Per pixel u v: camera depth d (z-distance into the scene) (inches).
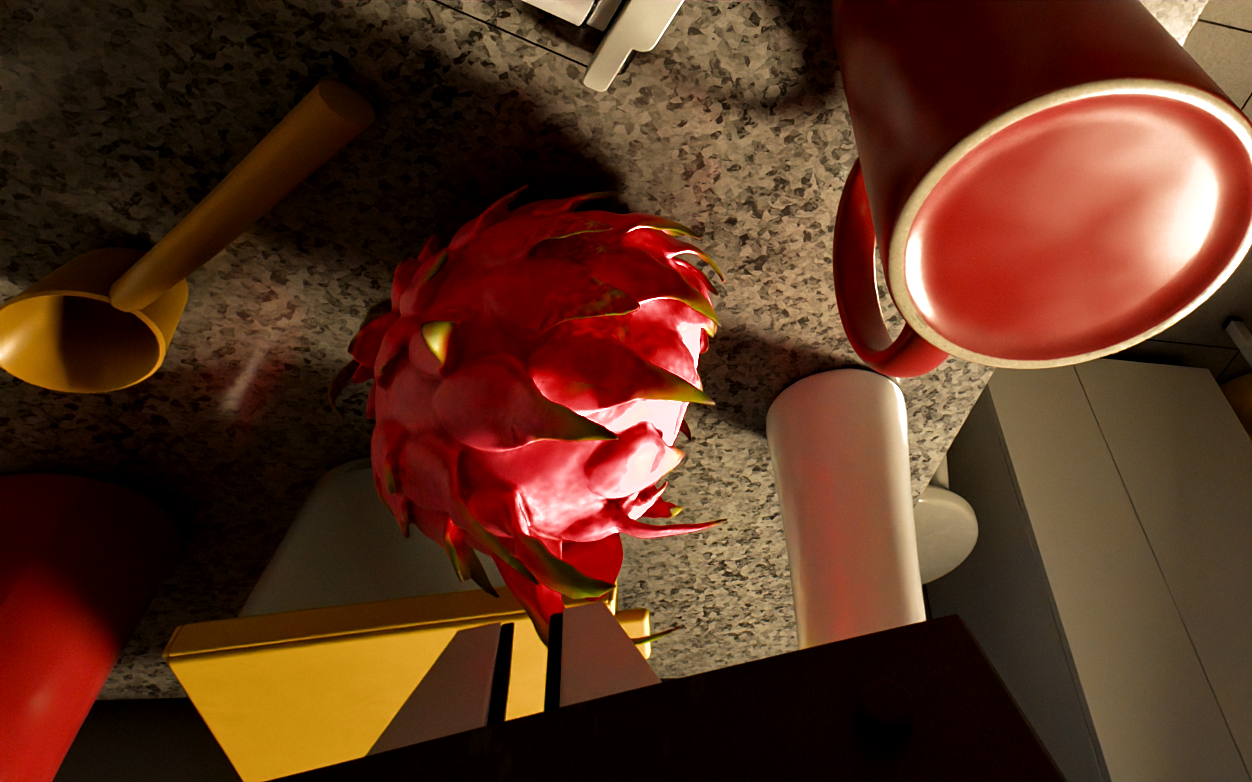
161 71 8.58
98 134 8.85
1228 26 55.28
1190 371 69.92
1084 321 6.81
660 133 9.86
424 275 8.02
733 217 10.70
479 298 7.91
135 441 11.26
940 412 13.50
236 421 11.34
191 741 14.47
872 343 8.02
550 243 8.56
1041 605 50.18
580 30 9.00
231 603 13.41
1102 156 5.87
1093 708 44.65
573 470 7.55
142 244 9.65
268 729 10.46
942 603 61.75
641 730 3.24
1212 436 64.24
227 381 10.94
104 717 14.41
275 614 9.85
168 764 14.16
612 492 7.72
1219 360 74.91
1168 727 45.03
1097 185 6.02
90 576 10.84
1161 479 59.14
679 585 15.11
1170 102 5.63
